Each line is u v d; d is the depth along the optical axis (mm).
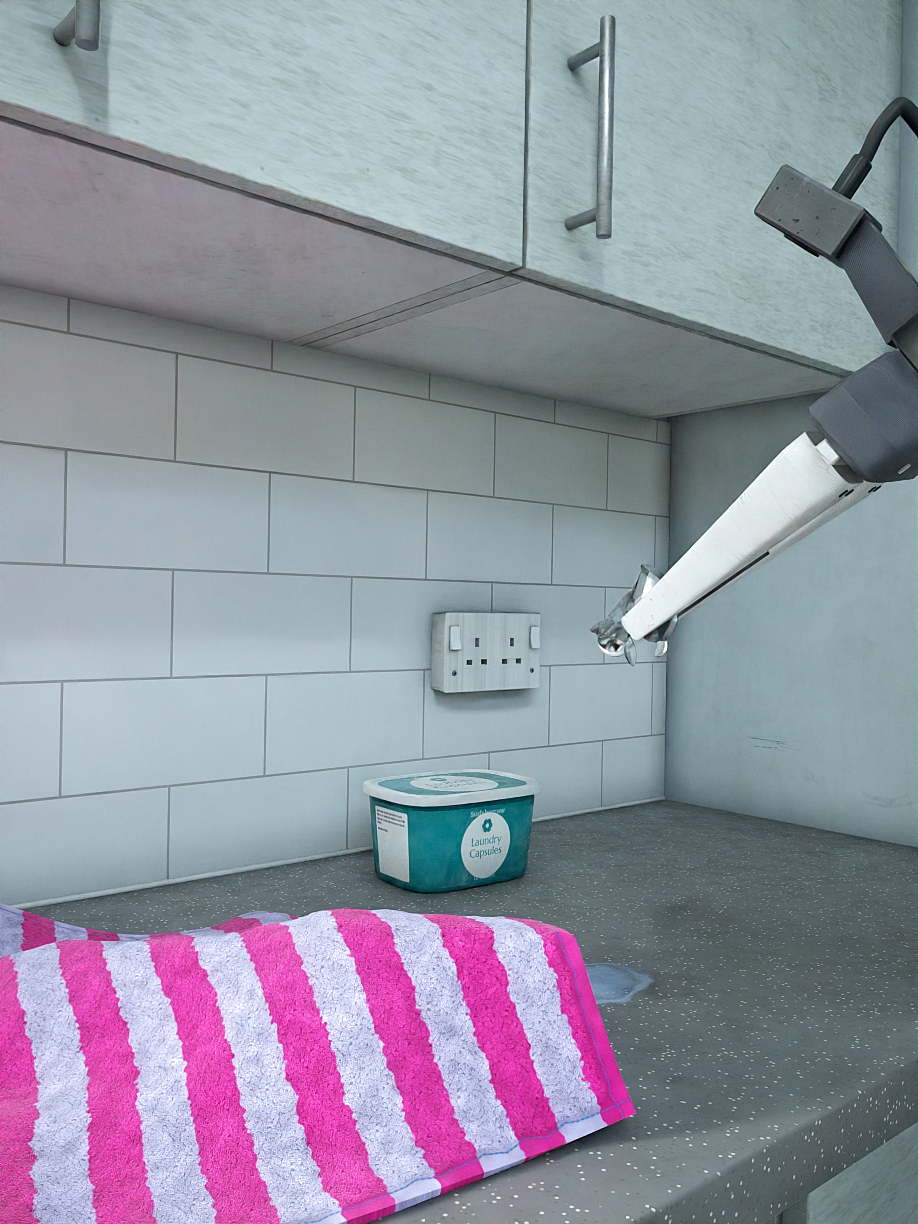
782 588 1289
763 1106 541
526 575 1245
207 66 617
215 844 981
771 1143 505
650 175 886
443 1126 482
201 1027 523
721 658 1356
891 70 1165
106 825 912
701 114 931
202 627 969
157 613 940
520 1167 478
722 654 1355
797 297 1038
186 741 960
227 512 985
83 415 894
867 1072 584
